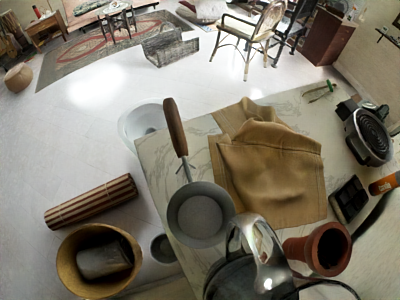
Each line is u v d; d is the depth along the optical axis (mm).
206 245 238
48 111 1486
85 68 1798
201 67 1748
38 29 1781
